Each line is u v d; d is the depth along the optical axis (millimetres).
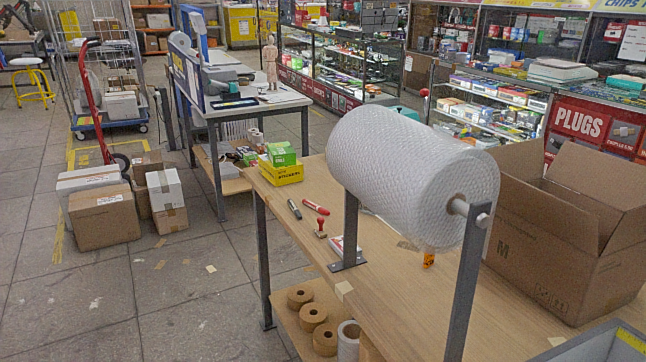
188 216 3079
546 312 1014
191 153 3794
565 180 1178
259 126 3982
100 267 2547
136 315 2188
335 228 1345
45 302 2282
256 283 2408
